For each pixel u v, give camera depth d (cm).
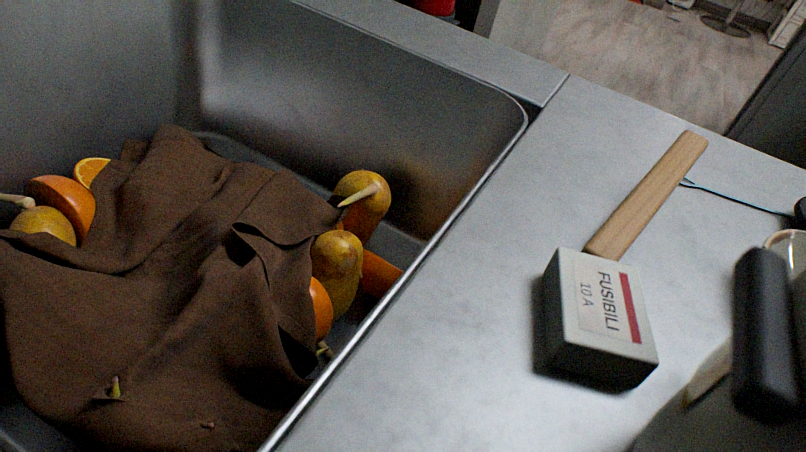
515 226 30.8
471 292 26.2
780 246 30.7
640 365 22.6
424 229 55.8
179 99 58.7
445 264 27.3
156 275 43.6
